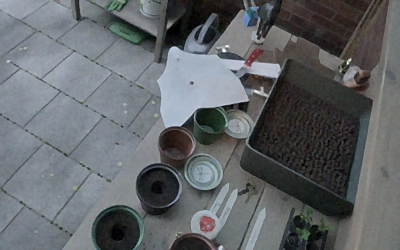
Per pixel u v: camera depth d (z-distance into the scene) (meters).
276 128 0.893
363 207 0.337
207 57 0.989
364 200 0.343
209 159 0.830
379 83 0.474
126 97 1.953
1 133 1.648
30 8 2.210
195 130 0.846
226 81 0.909
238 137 0.881
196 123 0.809
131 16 2.054
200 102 0.857
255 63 1.024
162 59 2.198
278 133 0.885
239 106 0.955
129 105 1.925
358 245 0.310
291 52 1.169
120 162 1.703
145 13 2.068
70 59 2.027
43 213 1.473
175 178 0.719
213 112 0.870
